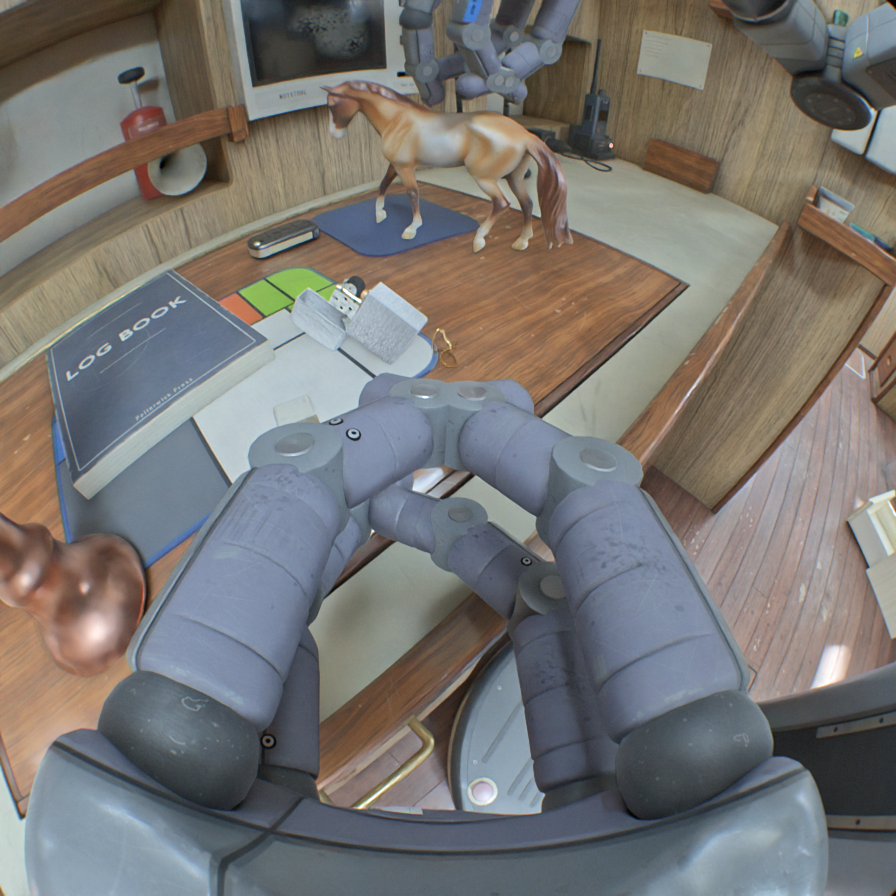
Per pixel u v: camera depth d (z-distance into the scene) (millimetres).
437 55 411
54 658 113
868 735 166
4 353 271
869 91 142
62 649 112
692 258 370
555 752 70
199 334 242
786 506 1080
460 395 108
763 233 489
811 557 956
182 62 288
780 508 1078
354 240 358
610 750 67
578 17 476
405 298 291
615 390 231
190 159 355
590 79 619
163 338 243
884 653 704
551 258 339
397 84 393
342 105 253
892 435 1290
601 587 59
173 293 285
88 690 119
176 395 205
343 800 652
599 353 252
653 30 454
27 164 280
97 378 220
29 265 331
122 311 276
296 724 73
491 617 135
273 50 271
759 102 419
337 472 83
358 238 361
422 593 158
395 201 433
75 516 172
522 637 100
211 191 375
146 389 210
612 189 521
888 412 1373
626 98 607
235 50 251
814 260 526
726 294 323
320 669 138
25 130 246
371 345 232
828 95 187
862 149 299
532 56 187
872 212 375
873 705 181
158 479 189
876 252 357
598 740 69
